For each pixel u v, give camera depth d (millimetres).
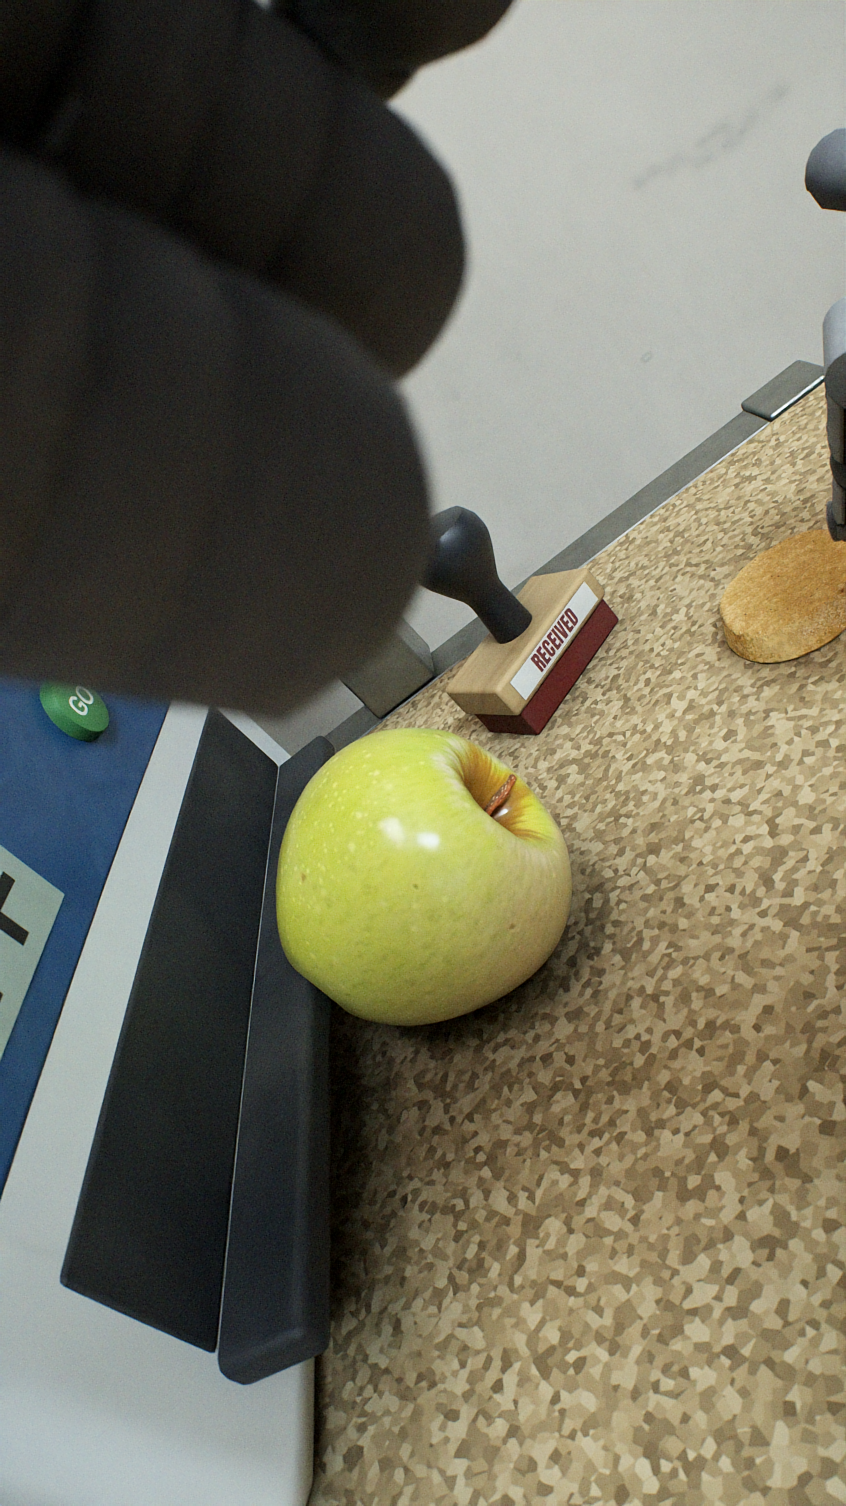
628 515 400
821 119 569
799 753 227
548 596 330
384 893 195
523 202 585
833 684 236
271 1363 153
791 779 223
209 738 316
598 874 248
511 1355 162
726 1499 122
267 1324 155
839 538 217
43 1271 140
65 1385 130
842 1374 124
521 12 528
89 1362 136
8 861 196
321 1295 160
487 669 322
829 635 248
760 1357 134
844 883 190
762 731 243
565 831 271
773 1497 118
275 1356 152
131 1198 165
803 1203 148
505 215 588
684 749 260
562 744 306
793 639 252
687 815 240
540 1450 145
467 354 632
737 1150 163
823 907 190
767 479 337
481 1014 239
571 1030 214
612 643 330
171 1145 183
